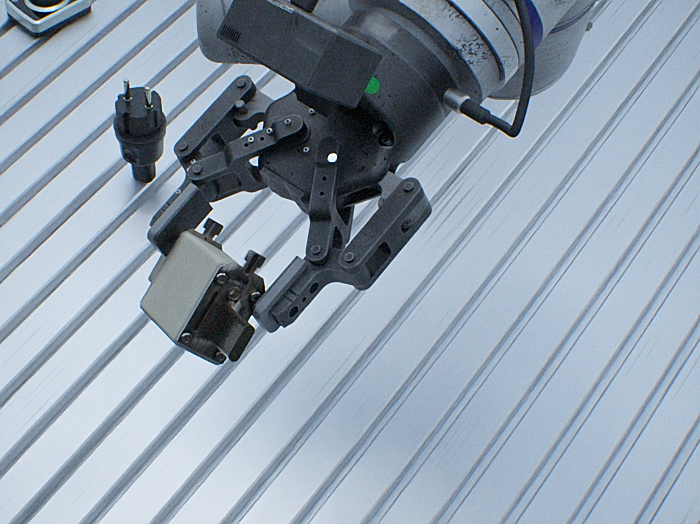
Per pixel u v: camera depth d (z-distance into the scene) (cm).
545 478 108.9
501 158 130.2
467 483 109.8
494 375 114.8
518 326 119.6
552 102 135.1
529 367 115.4
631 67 138.6
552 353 116.4
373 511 107.2
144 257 123.1
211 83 137.4
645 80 139.3
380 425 113.0
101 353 115.3
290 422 111.5
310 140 84.4
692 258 123.1
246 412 112.1
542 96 135.6
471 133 132.1
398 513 106.5
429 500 107.3
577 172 131.1
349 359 115.5
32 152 129.4
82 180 127.3
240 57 99.1
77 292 119.2
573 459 109.8
